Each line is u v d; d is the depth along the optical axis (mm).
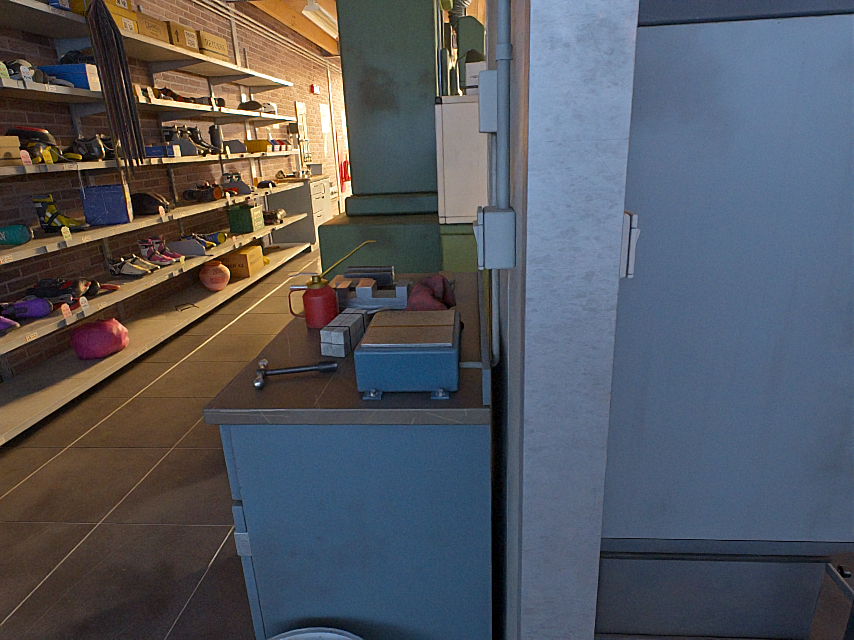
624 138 469
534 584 628
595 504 588
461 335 1143
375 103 3364
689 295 858
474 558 931
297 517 932
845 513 960
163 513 1968
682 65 757
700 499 973
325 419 855
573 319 524
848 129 766
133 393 2974
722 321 867
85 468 2276
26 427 2411
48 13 2678
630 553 1177
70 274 3362
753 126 774
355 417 850
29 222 3055
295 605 996
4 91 2658
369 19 3218
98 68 2880
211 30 5241
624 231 595
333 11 6506
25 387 2763
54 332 3225
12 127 2951
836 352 869
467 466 874
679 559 1166
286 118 5869
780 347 874
